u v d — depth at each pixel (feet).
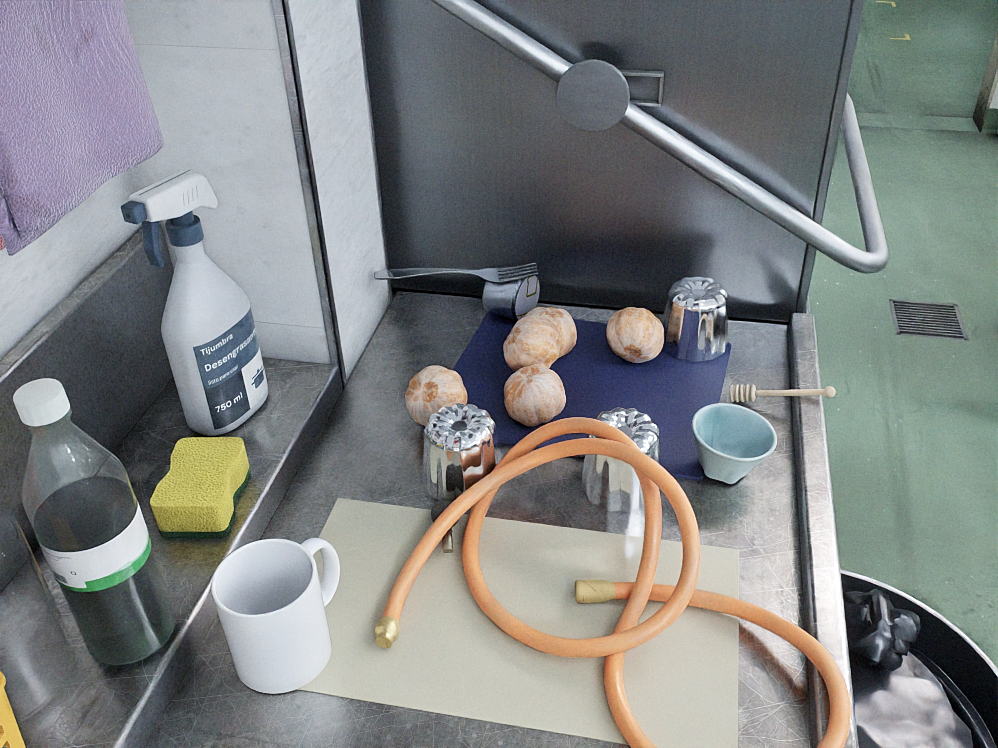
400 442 3.380
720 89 3.489
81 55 1.927
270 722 2.488
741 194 3.586
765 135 3.556
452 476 3.055
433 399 3.283
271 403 3.392
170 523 2.837
